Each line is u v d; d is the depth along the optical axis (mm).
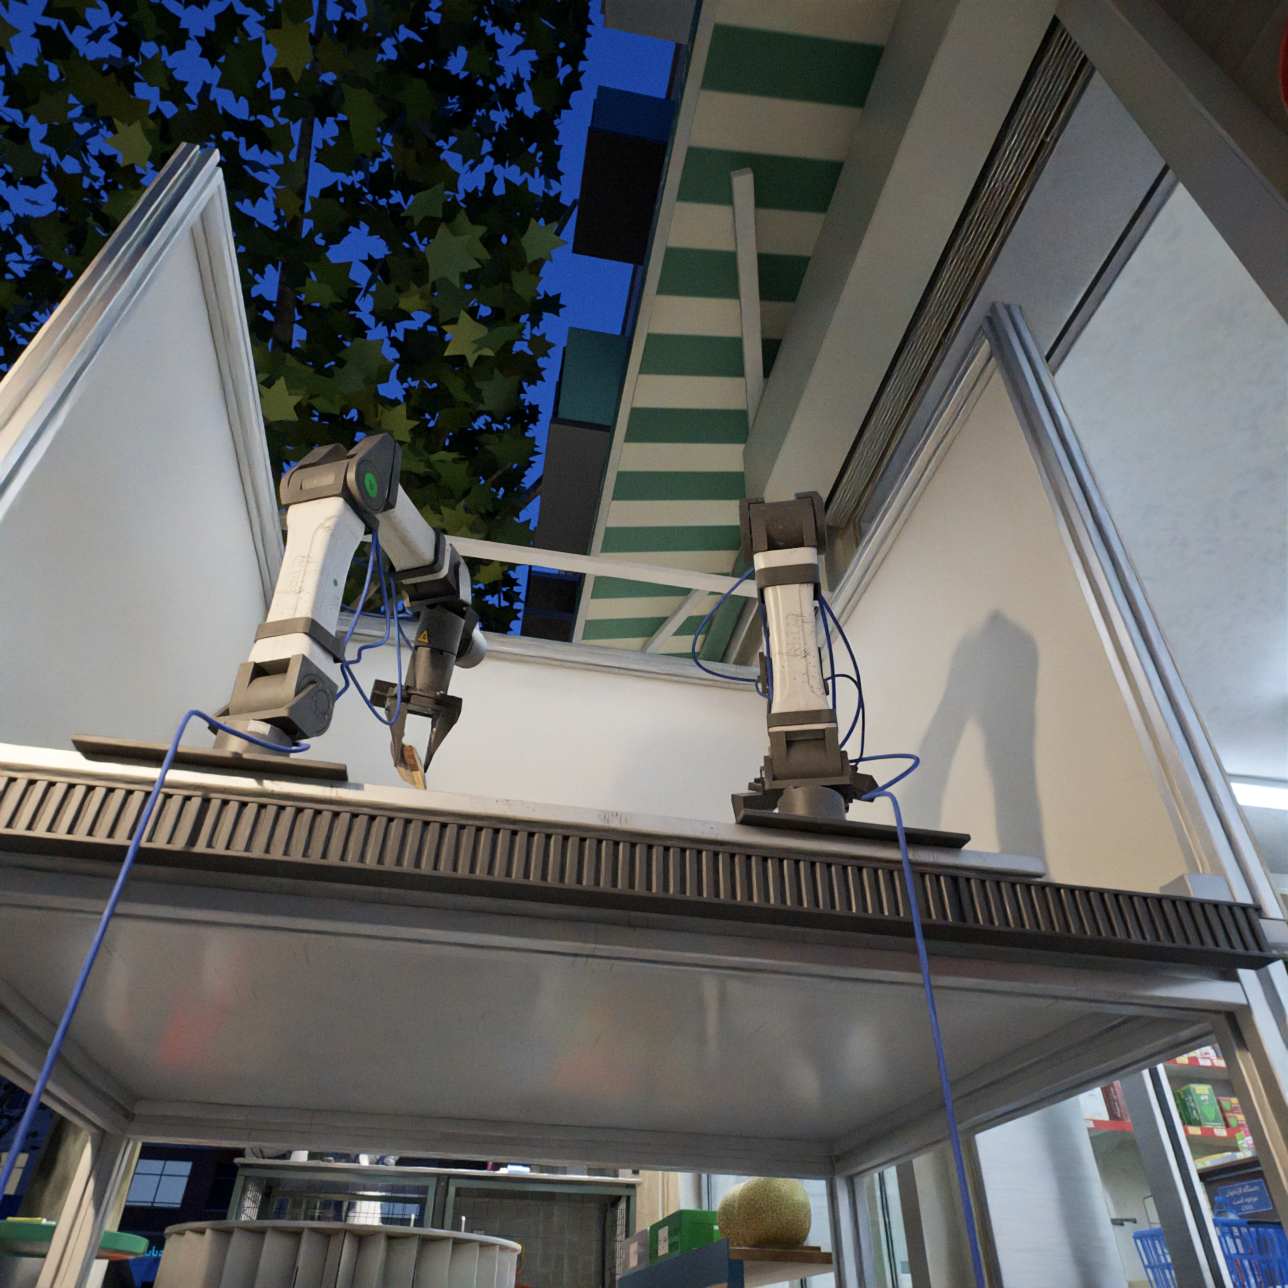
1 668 922
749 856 677
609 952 661
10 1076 1016
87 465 1042
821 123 1958
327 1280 1792
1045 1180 1390
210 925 639
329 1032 1023
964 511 1429
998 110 1524
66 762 663
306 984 889
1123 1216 4114
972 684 1333
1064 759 1094
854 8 1789
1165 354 2682
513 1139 1391
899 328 1850
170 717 1412
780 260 2206
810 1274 1802
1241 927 719
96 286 979
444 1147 1358
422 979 870
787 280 2255
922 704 1483
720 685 2058
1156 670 937
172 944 808
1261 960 711
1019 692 1208
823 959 678
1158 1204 1310
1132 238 1723
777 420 2168
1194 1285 1230
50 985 910
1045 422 1167
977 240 1717
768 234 2144
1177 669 930
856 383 1956
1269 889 783
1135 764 972
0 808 595
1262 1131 696
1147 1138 1346
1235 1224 2399
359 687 934
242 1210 3247
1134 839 958
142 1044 1083
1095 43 1287
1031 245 1686
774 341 2396
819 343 1902
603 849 657
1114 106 1498
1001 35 1438
